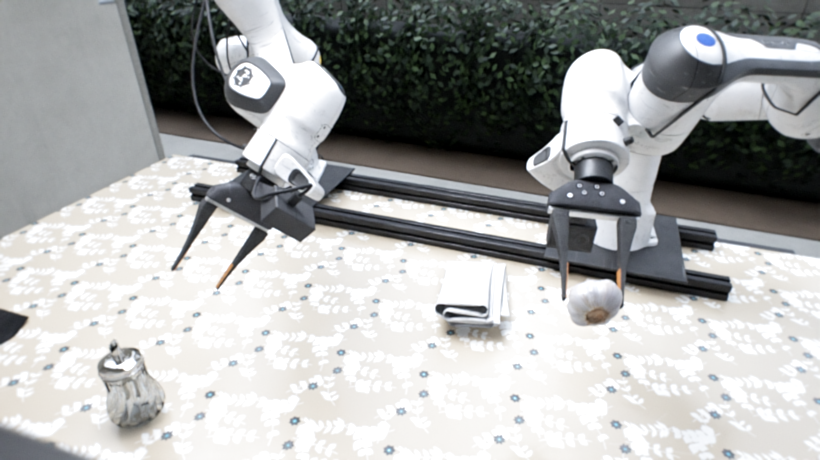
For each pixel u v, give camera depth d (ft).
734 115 3.107
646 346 3.119
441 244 4.038
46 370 2.891
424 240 4.073
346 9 13.517
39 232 4.188
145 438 2.515
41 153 7.926
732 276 3.769
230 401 2.718
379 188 4.795
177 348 3.055
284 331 3.195
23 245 4.016
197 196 4.665
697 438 2.554
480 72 10.532
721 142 10.055
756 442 2.538
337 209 4.315
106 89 8.743
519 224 4.400
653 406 2.724
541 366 2.965
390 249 4.031
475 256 3.959
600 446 2.508
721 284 3.458
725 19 10.751
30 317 3.280
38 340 3.099
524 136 11.028
